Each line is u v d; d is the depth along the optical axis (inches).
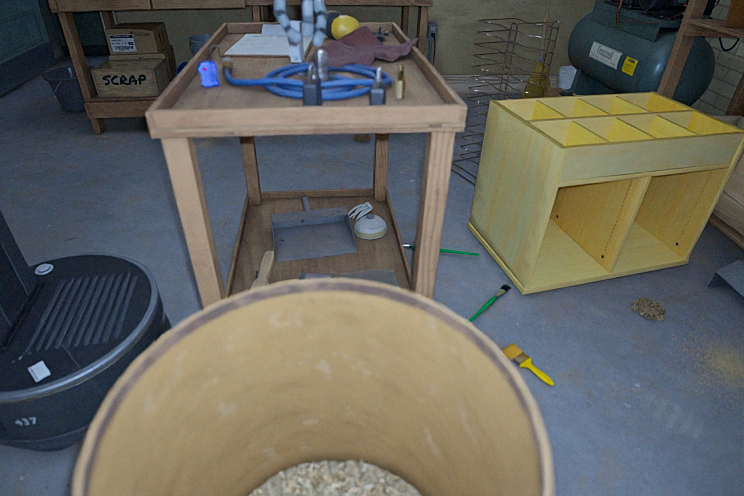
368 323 26.50
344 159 98.95
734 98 85.44
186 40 123.71
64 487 40.64
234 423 28.30
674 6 86.38
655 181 73.50
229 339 24.80
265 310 25.14
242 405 28.08
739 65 87.98
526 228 61.12
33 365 39.70
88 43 170.07
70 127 111.91
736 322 60.24
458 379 24.63
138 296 47.49
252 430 29.97
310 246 61.80
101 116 105.05
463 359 23.64
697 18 74.94
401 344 26.53
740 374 52.96
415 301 24.15
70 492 40.30
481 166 70.68
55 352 41.01
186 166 33.19
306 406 31.13
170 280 64.97
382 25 59.13
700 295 64.71
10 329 42.25
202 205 35.68
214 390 25.71
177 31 122.14
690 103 89.97
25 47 143.31
